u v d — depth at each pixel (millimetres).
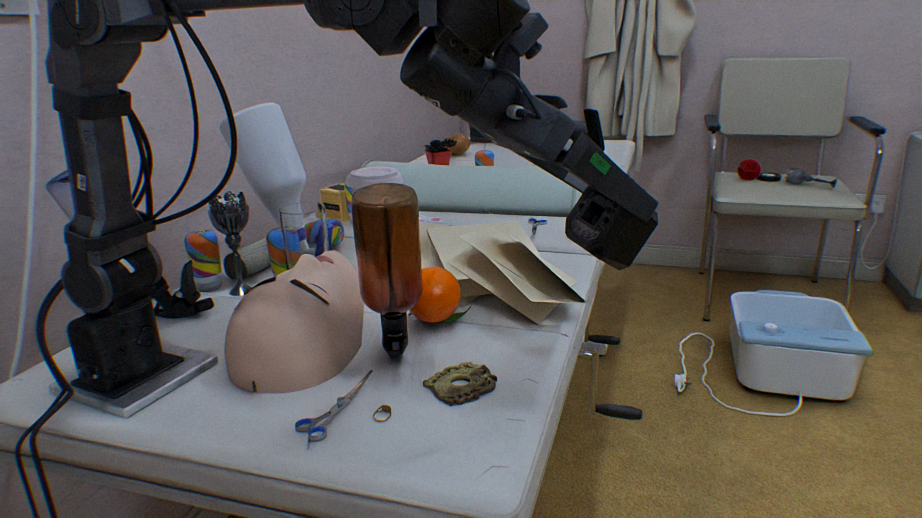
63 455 682
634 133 2613
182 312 913
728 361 2016
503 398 697
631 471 1537
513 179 1380
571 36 2636
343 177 1868
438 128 2619
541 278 888
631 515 1400
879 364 1971
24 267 908
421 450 616
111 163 663
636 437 1662
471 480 573
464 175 1417
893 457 1555
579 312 916
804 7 2364
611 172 560
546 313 884
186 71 587
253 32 1419
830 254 2617
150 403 706
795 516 1382
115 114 650
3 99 894
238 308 744
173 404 704
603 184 560
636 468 1546
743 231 2688
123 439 656
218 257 1006
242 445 631
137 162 1131
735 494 1451
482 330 854
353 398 706
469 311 912
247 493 616
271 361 709
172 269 1232
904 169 2430
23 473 649
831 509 1398
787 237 2644
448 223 1300
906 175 2405
